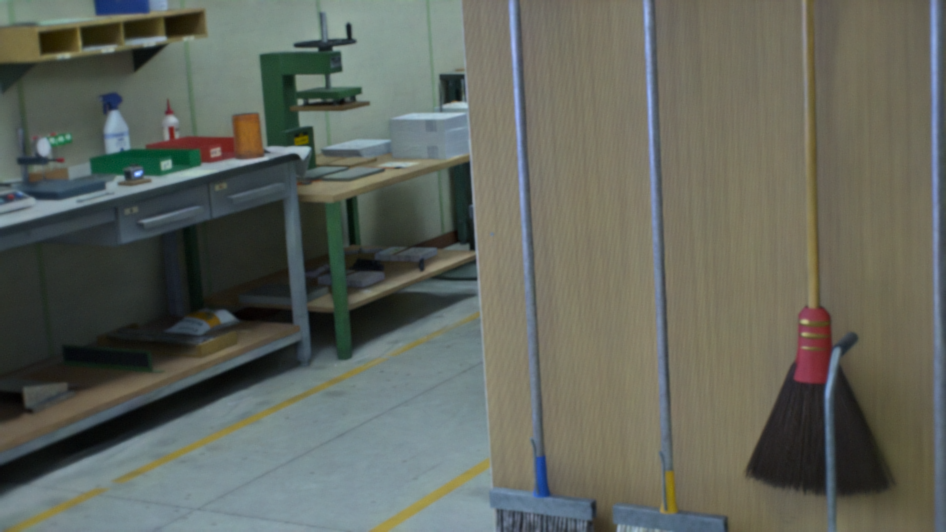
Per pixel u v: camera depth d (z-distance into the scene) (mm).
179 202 5626
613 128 3537
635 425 3656
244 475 5082
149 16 6017
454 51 8414
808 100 3236
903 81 3220
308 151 6139
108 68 6262
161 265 6571
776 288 3432
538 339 3643
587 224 3613
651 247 3550
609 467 3709
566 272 3662
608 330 3641
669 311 3560
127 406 5461
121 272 6375
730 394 3531
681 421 3600
